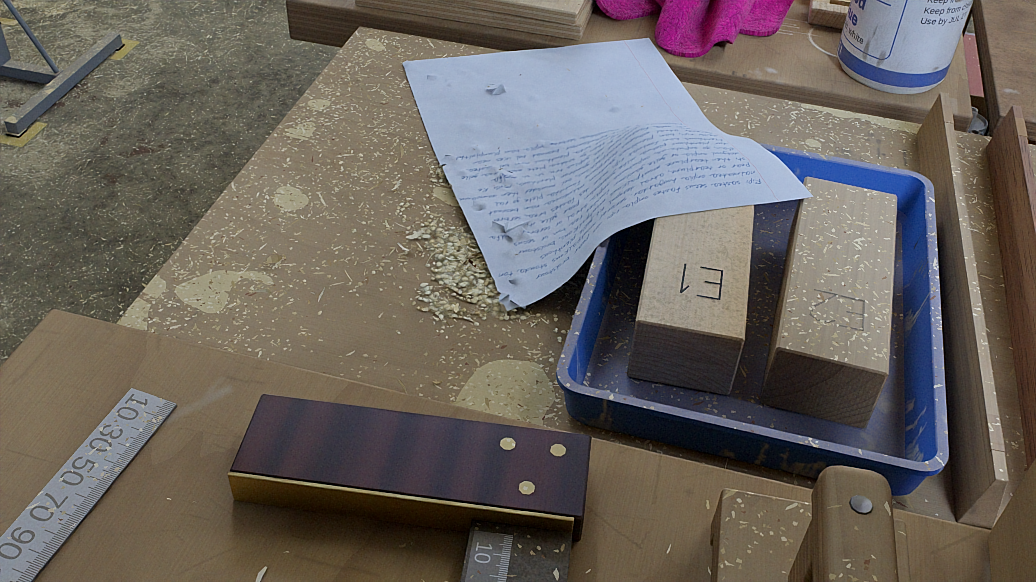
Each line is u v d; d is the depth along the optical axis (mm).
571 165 705
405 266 629
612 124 748
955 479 518
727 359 536
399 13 872
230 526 427
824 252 579
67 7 2513
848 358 517
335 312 597
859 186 675
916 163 734
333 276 620
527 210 671
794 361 523
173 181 2002
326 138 729
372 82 787
